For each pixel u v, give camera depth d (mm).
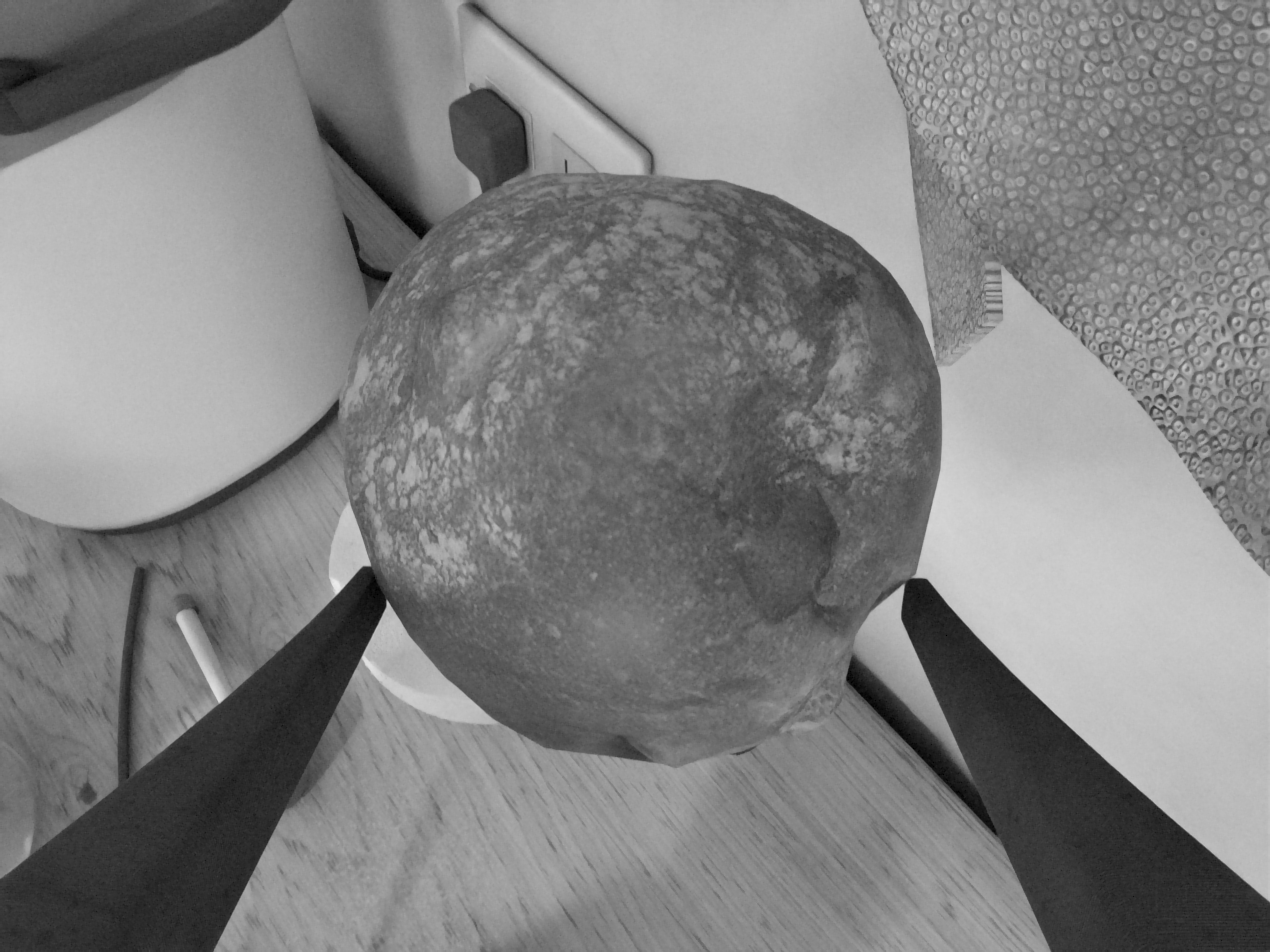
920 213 210
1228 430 135
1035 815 103
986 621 353
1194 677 282
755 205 144
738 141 311
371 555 151
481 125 390
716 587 129
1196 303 137
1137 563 274
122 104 300
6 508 477
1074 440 268
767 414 131
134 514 442
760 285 131
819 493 139
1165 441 242
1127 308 147
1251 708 270
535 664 136
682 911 394
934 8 148
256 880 394
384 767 419
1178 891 87
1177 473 245
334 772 417
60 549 466
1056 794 101
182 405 406
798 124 284
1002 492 305
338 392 489
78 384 365
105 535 471
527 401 127
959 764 435
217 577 462
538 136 399
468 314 133
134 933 82
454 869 399
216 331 392
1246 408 132
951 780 450
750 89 292
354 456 149
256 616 453
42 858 88
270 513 480
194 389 404
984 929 394
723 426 127
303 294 425
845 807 417
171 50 278
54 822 402
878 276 144
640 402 124
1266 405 129
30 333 336
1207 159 128
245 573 463
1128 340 149
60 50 274
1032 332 258
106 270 336
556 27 357
